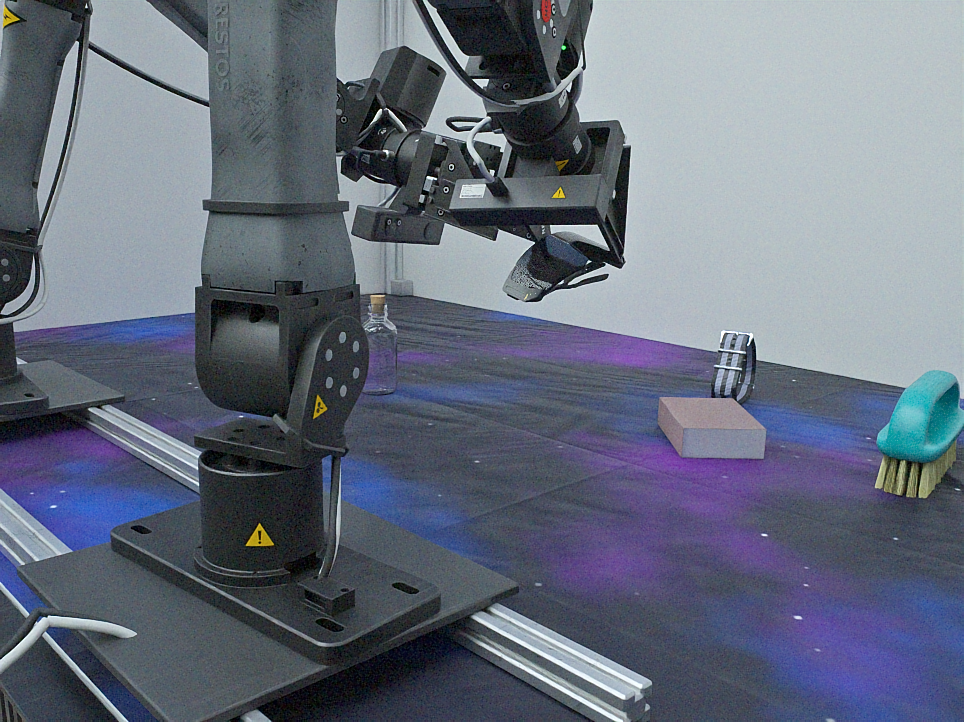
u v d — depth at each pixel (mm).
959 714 406
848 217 1032
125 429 736
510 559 557
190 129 1341
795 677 434
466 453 757
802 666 444
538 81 671
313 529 453
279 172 414
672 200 1199
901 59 966
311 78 416
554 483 690
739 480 705
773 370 1086
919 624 486
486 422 847
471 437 800
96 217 1269
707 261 1174
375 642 404
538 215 702
